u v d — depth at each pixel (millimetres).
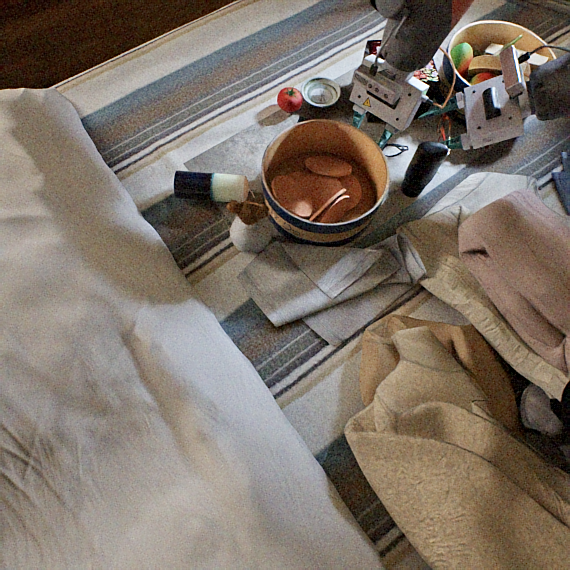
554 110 763
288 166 945
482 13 1178
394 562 679
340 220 898
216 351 739
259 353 796
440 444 664
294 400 767
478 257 821
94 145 949
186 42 1095
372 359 751
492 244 792
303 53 1092
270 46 1096
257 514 576
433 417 678
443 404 688
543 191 961
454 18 702
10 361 603
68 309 639
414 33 719
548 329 758
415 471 673
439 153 813
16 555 574
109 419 626
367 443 701
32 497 593
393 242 828
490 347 790
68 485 599
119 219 816
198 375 676
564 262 806
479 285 806
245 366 761
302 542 585
